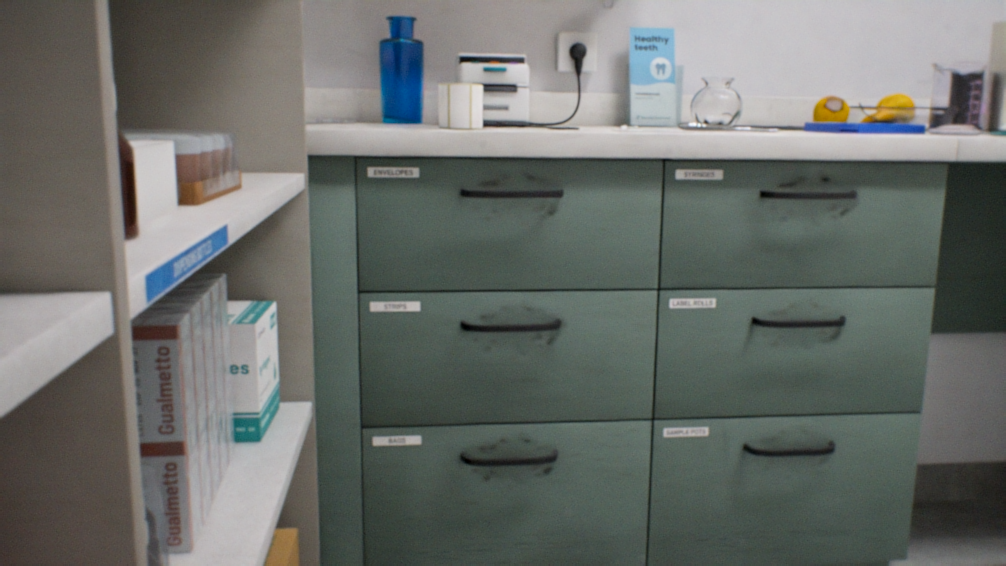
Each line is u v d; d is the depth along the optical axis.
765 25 2.008
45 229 0.458
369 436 1.516
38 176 0.453
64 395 0.475
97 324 0.447
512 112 1.672
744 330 1.564
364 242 1.453
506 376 1.526
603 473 1.583
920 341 1.610
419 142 1.413
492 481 1.560
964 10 2.058
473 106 1.479
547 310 1.513
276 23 1.251
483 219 1.470
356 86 1.924
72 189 0.456
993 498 2.309
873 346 1.600
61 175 0.454
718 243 1.527
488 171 1.456
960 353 2.224
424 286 1.479
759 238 1.535
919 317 1.600
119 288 0.471
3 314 0.413
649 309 1.535
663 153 1.465
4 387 0.345
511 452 1.554
